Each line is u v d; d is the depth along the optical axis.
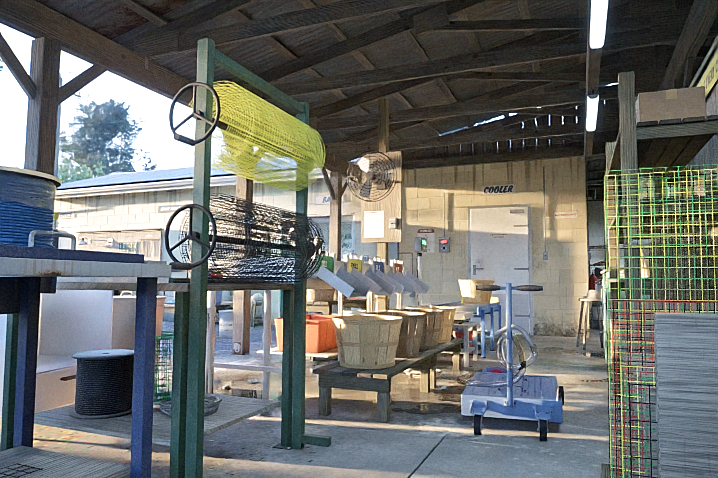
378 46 5.727
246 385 4.133
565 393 3.911
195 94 1.947
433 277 8.877
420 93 7.184
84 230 12.031
